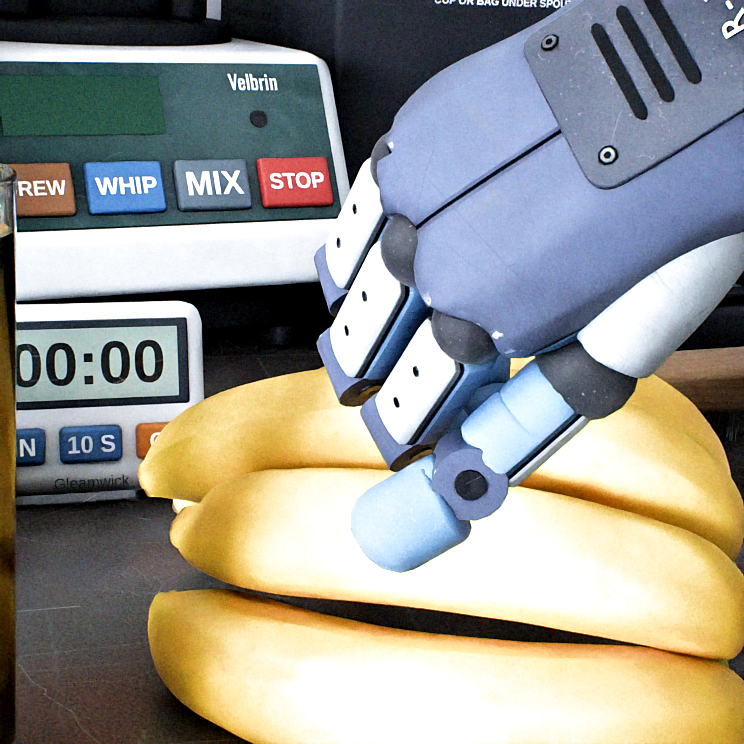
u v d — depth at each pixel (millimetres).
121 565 497
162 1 771
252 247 713
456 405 282
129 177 684
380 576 368
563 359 271
